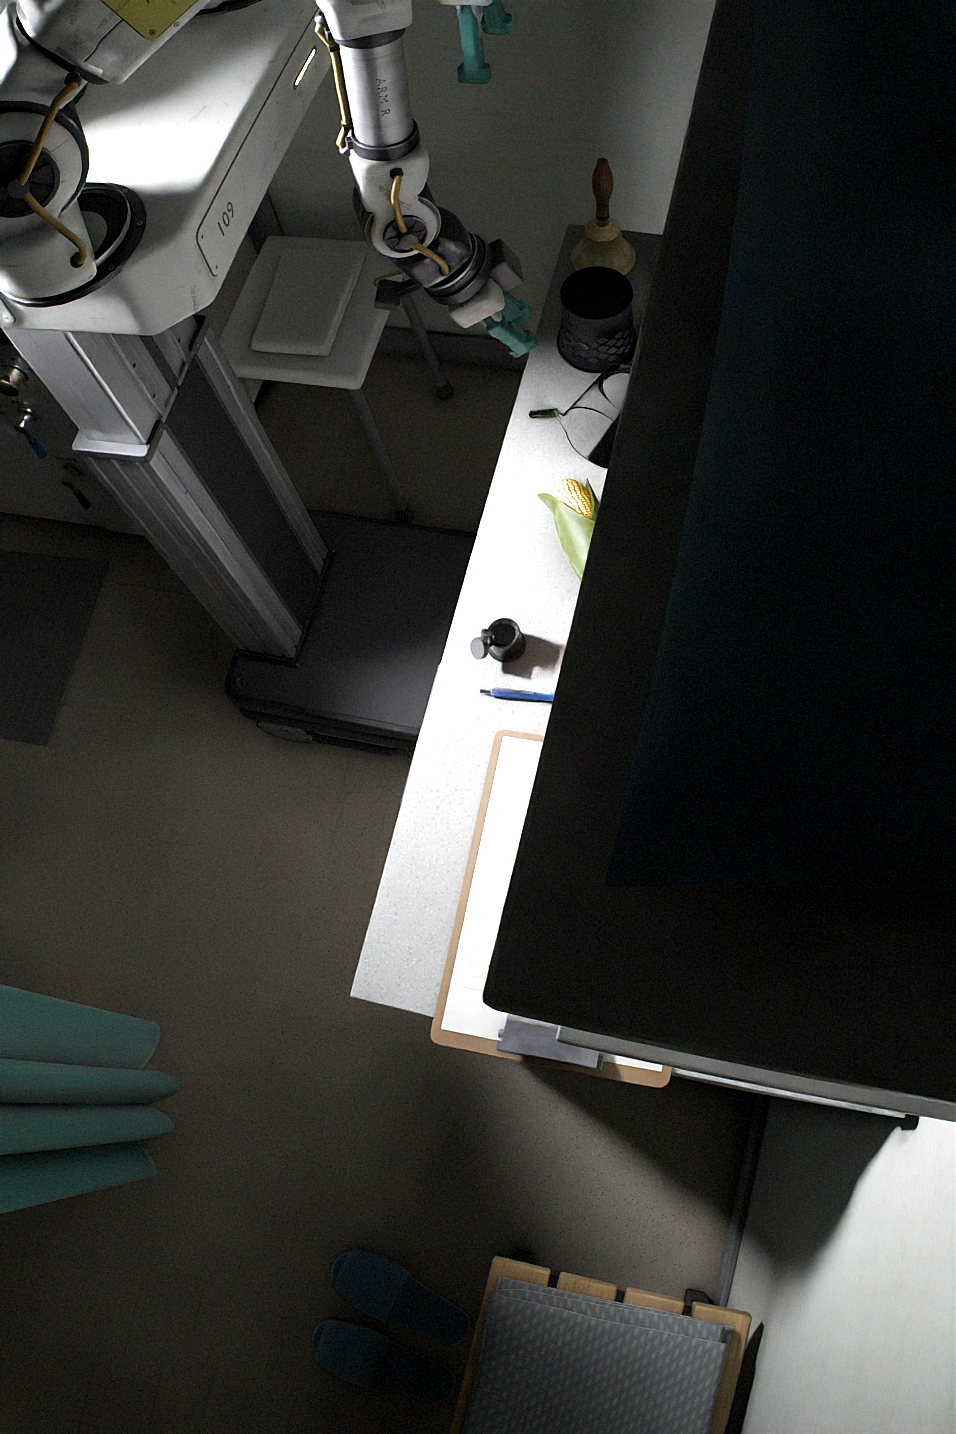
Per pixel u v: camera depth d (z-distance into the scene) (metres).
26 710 2.078
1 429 1.735
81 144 0.603
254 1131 1.764
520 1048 0.919
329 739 1.892
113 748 2.035
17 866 1.969
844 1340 0.863
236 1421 1.592
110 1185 1.395
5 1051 1.210
